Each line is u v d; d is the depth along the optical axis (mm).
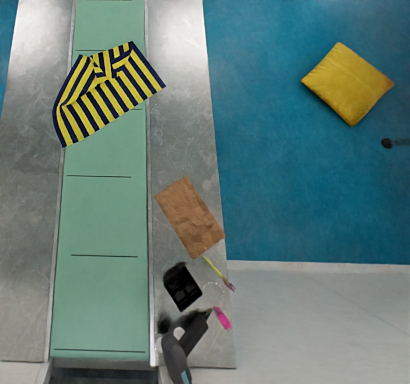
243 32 1916
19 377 692
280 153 1653
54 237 836
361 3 1984
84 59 1020
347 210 1550
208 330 760
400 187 1586
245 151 1658
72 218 853
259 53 1864
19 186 884
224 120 1719
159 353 745
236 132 1695
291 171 1619
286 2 1992
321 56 1853
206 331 760
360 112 1634
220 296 785
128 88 986
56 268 811
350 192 1580
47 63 1021
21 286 797
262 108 1742
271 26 1930
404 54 1853
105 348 749
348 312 1039
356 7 1974
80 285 797
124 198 870
